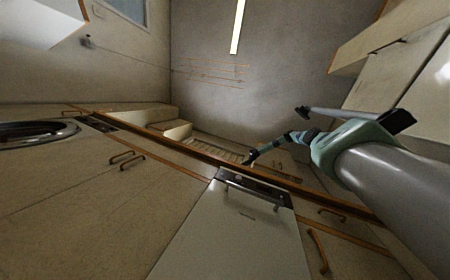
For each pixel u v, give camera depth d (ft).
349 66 3.263
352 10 4.207
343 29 4.466
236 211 1.374
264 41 5.531
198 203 1.377
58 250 0.806
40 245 0.807
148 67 6.363
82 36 3.814
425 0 1.670
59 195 1.157
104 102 4.938
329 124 5.758
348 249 1.213
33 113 2.721
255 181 1.953
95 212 1.092
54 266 0.735
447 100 1.134
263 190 1.780
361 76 2.409
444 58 1.232
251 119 7.091
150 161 1.994
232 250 0.998
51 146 1.801
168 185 1.601
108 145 2.160
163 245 0.976
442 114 1.144
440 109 1.167
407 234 0.508
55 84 3.571
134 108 5.048
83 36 3.835
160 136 2.728
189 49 6.918
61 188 1.228
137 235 1.001
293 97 5.926
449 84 1.148
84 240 0.890
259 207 1.487
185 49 7.001
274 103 6.342
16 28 1.836
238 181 1.841
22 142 1.703
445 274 0.391
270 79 6.012
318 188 4.827
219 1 5.574
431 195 0.476
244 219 1.296
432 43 1.370
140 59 5.839
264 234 1.177
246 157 6.293
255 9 5.215
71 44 3.645
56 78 3.557
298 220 1.456
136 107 5.279
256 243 1.085
